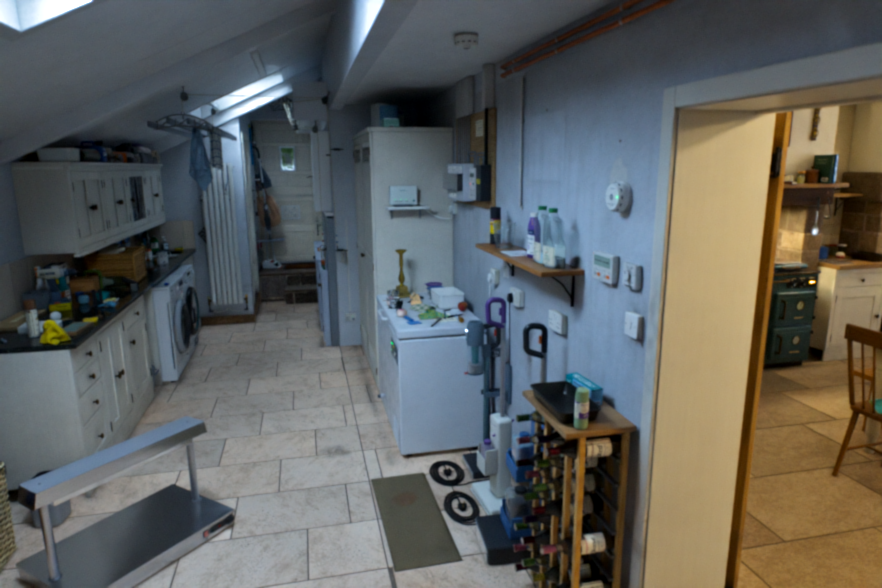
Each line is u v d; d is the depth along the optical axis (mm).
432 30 2637
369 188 4633
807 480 3483
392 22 2241
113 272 4737
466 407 3789
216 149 4801
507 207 3441
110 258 4710
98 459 2696
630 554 2289
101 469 2642
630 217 2154
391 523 3089
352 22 2970
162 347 5066
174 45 3417
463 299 4129
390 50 3079
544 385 2443
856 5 1246
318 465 3711
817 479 3493
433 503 3269
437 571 2731
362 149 5001
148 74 3760
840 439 3993
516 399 3478
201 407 4626
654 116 1975
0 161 3708
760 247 2008
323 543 2942
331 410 4546
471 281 4288
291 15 3896
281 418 4410
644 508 2141
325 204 6036
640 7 2019
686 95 1778
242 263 7003
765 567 2739
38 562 2686
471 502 3280
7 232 3803
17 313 3791
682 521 2181
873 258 5482
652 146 1996
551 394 2447
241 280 7041
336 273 6031
